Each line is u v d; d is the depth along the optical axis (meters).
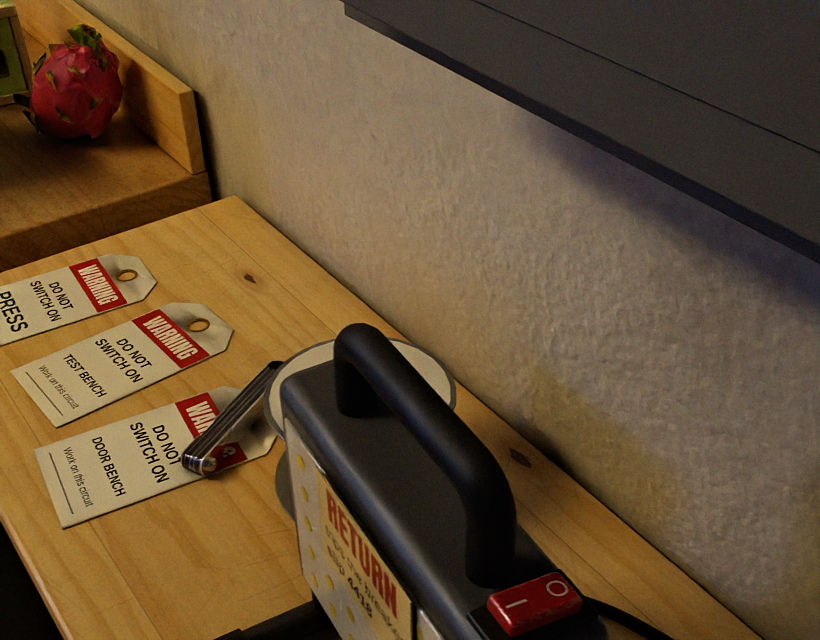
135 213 0.853
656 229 0.454
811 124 0.248
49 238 0.818
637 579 0.522
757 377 0.438
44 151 0.906
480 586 0.307
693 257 0.442
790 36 0.244
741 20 0.254
